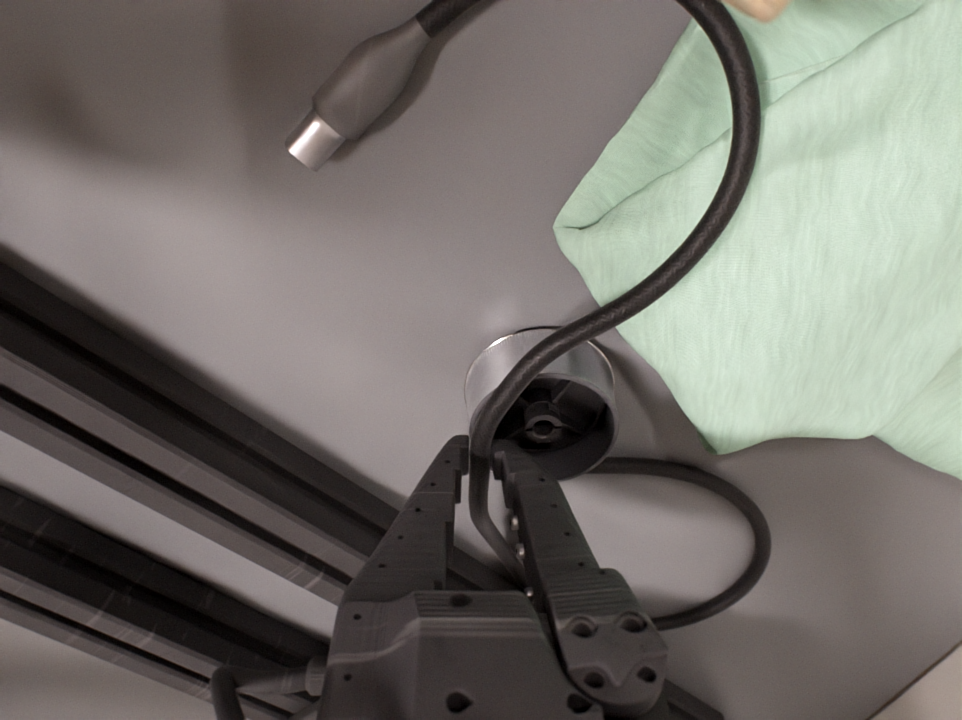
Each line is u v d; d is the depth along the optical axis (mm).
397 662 126
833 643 318
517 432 221
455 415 233
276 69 166
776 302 178
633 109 172
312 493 237
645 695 120
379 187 184
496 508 261
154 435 198
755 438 205
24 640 313
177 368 220
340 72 156
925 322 183
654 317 190
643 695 120
